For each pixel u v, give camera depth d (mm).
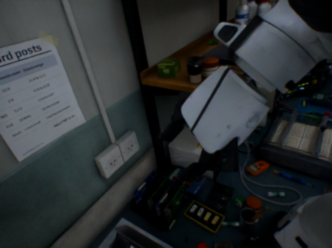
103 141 720
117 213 816
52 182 601
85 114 639
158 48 842
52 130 561
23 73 478
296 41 230
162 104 951
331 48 177
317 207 327
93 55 616
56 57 529
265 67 246
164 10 820
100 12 603
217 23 1208
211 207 782
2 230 522
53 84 536
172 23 878
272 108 1186
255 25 256
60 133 581
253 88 283
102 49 636
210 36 987
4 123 469
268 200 774
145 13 743
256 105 266
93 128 674
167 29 860
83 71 602
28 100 498
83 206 713
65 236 649
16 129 491
